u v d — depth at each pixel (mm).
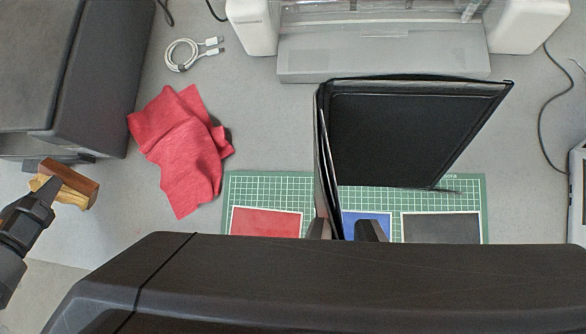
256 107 533
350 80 135
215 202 513
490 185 444
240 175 511
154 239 61
